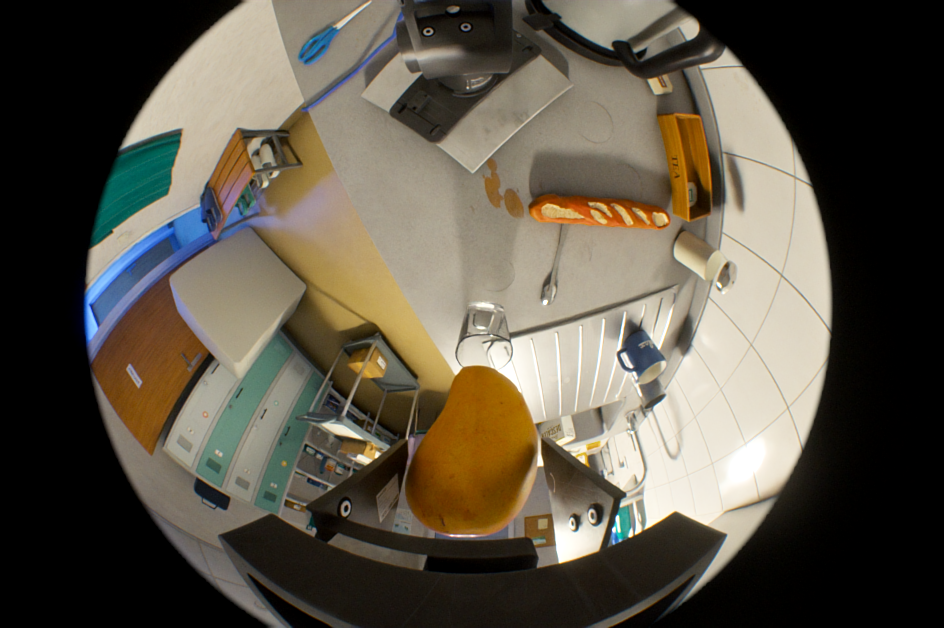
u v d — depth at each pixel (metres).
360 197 0.254
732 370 0.163
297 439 1.449
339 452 2.265
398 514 1.954
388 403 2.443
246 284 0.990
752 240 0.091
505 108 0.166
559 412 0.560
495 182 0.236
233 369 0.810
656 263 0.268
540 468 2.014
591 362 0.416
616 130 0.165
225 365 0.820
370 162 0.225
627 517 0.428
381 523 0.052
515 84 0.145
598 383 0.467
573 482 0.053
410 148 0.216
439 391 2.145
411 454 1.607
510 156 0.215
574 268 0.296
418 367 1.920
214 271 0.780
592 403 0.532
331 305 1.562
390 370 1.814
